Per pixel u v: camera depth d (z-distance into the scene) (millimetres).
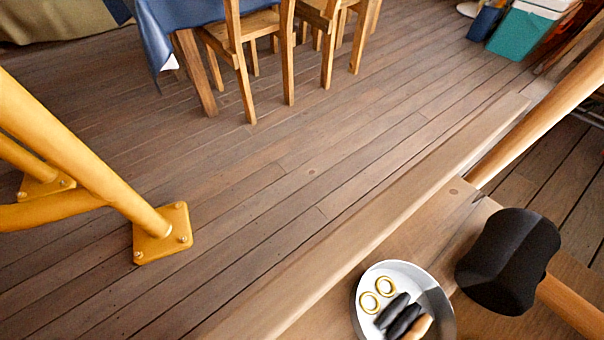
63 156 546
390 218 146
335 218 1091
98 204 701
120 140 1335
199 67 1189
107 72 1716
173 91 1592
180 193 1141
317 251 135
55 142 519
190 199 1122
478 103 1532
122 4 1301
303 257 133
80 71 1722
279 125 1409
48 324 834
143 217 838
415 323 206
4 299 878
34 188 1115
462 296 229
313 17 1329
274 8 1605
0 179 1182
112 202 712
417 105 1518
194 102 1527
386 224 144
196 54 1137
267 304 119
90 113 1464
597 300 227
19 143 1320
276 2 1124
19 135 476
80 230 1032
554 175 1209
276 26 1170
